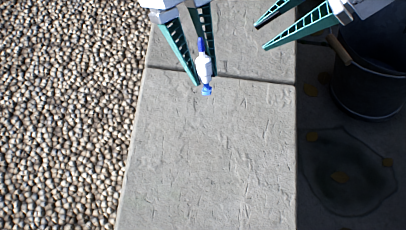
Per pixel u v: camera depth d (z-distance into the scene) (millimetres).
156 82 1061
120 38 1736
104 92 1623
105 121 1570
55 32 1727
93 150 1518
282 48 1134
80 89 1621
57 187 1451
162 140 994
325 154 1694
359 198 1624
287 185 967
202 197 941
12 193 1432
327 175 1654
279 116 1043
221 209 932
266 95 1067
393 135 1752
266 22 735
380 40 1817
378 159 1701
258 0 1201
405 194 1644
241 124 1026
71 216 1412
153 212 919
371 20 1776
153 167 964
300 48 1913
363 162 1688
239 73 1092
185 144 994
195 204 933
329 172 1660
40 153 1500
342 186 1640
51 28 1734
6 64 1647
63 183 1458
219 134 1011
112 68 1672
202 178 960
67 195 1441
